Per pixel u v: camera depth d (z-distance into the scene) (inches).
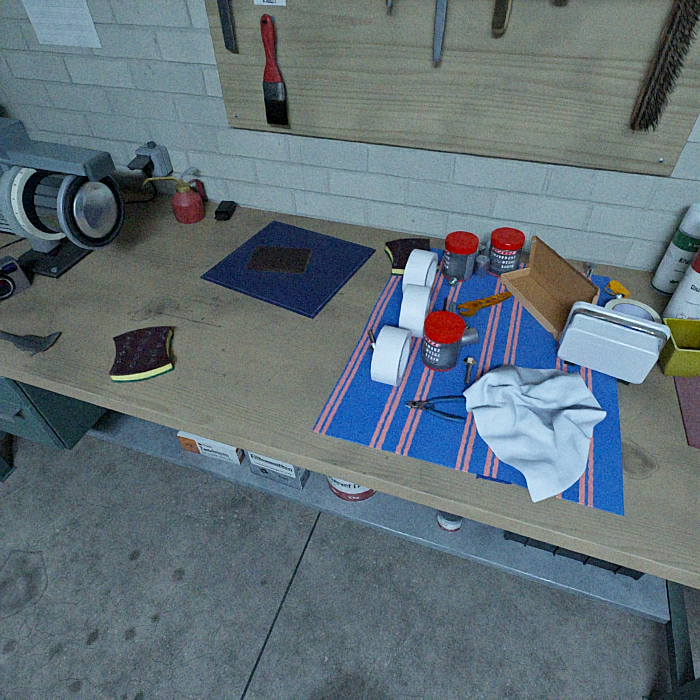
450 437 32.61
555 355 37.89
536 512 28.78
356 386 36.11
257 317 42.34
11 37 52.16
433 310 42.19
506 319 41.11
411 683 52.22
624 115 37.42
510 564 53.94
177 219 54.31
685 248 39.83
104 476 71.55
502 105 39.82
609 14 33.70
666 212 41.84
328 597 58.70
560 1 34.12
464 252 42.56
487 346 38.81
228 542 63.91
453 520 54.73
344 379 36.64
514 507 29.05
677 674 46.35
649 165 39.15
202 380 37.13
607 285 43.49
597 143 39.35
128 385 36.95
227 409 35.02
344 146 47.72
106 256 49.96
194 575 60.97
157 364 37.12
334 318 41.98
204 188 57.19
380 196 50.09
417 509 58.91
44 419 51.96
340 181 50.48
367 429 33.26
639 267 45.92
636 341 33.17
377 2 37.89
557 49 36.04
